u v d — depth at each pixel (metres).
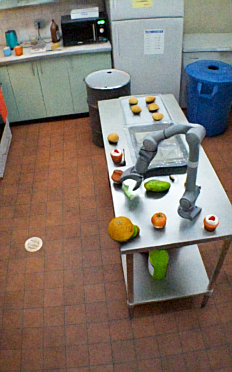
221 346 1.861
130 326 2.026
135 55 3.249
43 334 2.014
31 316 2.115
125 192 1.651
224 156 3.235
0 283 2.321
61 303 2.182
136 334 1.982
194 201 1.460
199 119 3.392
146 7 2.892
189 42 3.475
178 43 3.188
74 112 3.835
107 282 2.286
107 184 3.043
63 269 2.390
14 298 2.224
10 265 2.439
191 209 1.502
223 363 1.777
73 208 2.846
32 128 3.868
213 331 1.944
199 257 2.096
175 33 3.106
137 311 2.103
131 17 2.954
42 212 2.835
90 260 2.436
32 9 3.407
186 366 1.793
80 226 2.690
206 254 2.394
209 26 3.752
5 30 3.539
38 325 2.064
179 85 3.548
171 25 3.042
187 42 3.476
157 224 1.453
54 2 3.383
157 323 2.026
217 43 3.439
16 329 2.045
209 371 1.752
